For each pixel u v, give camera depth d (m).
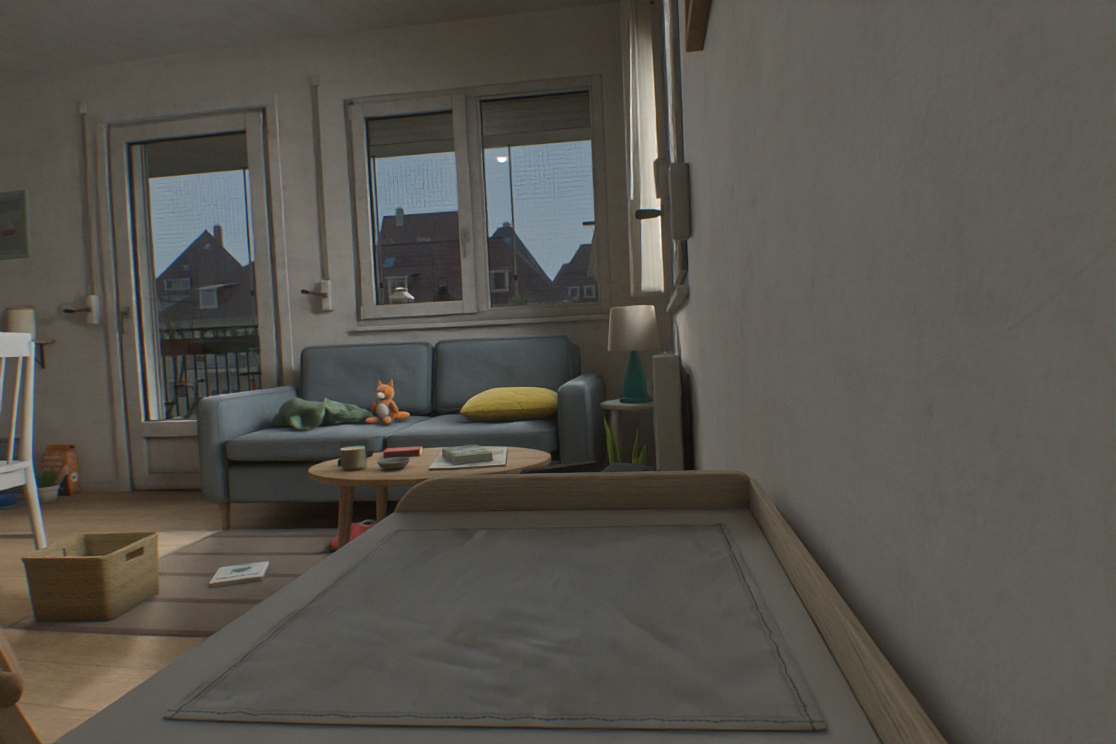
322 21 3.308
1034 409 0.166
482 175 3.401
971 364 0.198
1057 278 0.154
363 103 3.457
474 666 0.296
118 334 3.690
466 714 0.257
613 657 0.298
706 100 0.987
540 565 0.425
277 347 3.582
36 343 3.702
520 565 0.427
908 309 0.245
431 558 0.449
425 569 0.428
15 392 2.010
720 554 0.431
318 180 3.504
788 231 0.448
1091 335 0.142
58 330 3.743
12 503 3.457
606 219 3.328
